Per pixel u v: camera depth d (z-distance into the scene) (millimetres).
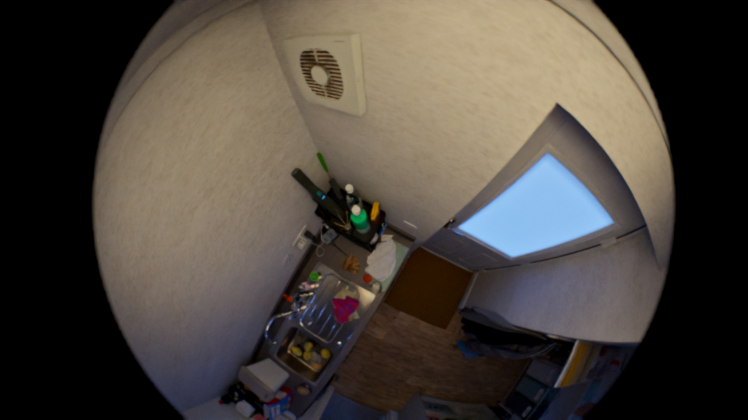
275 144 542
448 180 501
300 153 695
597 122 111
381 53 255
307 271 1178
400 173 609
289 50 275
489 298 1363
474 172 412
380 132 474
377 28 206
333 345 973
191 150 251
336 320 1056
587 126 133
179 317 248
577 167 330
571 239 570
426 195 644
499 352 791
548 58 109
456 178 473
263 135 472
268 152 529
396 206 889
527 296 886
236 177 441
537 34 91
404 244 1257
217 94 249
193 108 204
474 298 1636
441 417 907
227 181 411
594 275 397
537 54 117
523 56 135
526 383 1004
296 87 442
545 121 319
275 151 559
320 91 400
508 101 215
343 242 1262
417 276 2004
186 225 295
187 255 309
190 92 173
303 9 186
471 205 893
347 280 1159
